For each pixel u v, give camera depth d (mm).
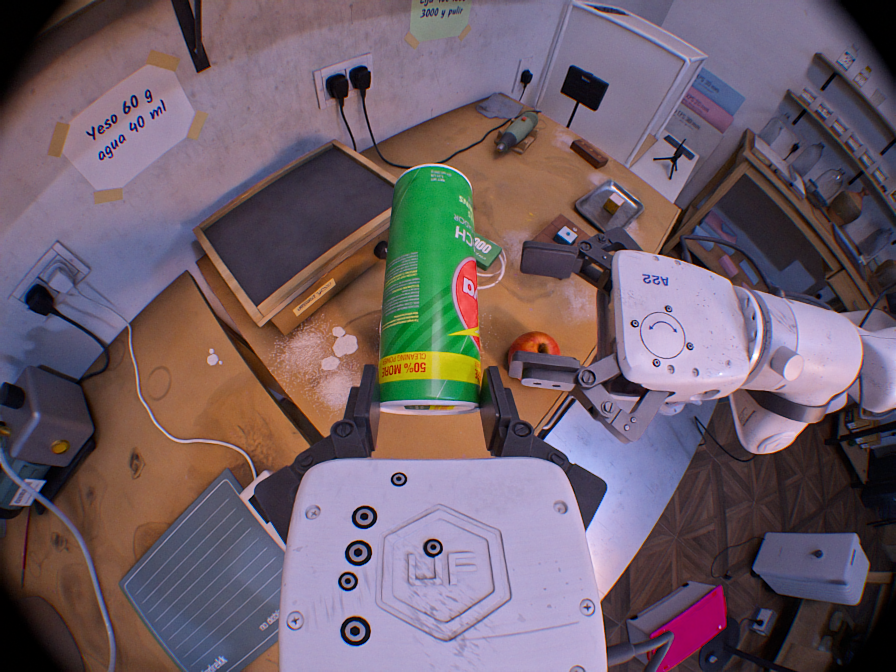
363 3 333
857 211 825
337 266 405
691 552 1091
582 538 88
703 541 1113
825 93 703
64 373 313
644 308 179
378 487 98
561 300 498
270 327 427
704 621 784
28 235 180
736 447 1320
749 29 795
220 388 383
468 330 192
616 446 584
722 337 162
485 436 169
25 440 186
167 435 341
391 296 197
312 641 57
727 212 1661
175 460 334
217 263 340
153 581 256
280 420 380
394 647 58
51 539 225
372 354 429
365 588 71
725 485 1232
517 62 711
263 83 338
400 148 608
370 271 480
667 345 167
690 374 160
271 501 108
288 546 80
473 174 594
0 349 188
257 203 393
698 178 1675
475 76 655
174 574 269
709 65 1115
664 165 948
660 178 902
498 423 150
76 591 206
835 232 899
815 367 142
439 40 494
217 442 351
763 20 701
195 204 391
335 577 72
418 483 101
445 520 91
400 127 628
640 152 938
